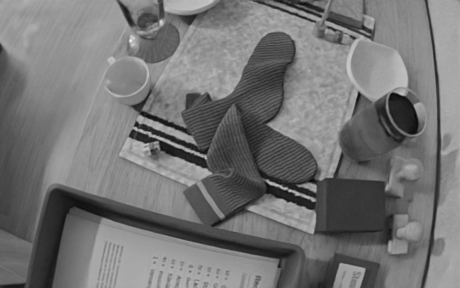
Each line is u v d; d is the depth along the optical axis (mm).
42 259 394
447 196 452
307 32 542
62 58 1492
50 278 413
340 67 524
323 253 444
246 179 431
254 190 440
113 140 482
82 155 474
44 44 1518
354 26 546
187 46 526
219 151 459
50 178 1320
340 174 477
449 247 407
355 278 418
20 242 1078
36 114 1404
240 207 451
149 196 461
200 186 457
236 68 516
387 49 507
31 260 373
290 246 393
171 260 428
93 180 464
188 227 403
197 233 434
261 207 456
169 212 455
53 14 1578
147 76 450
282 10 554
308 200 461
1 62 1487
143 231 439
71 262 420
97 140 481
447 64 515
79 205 450
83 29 1544
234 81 510
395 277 433
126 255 427
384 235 452
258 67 496
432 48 582
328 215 415
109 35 1532
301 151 476
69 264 419
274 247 404
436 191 491
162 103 496
